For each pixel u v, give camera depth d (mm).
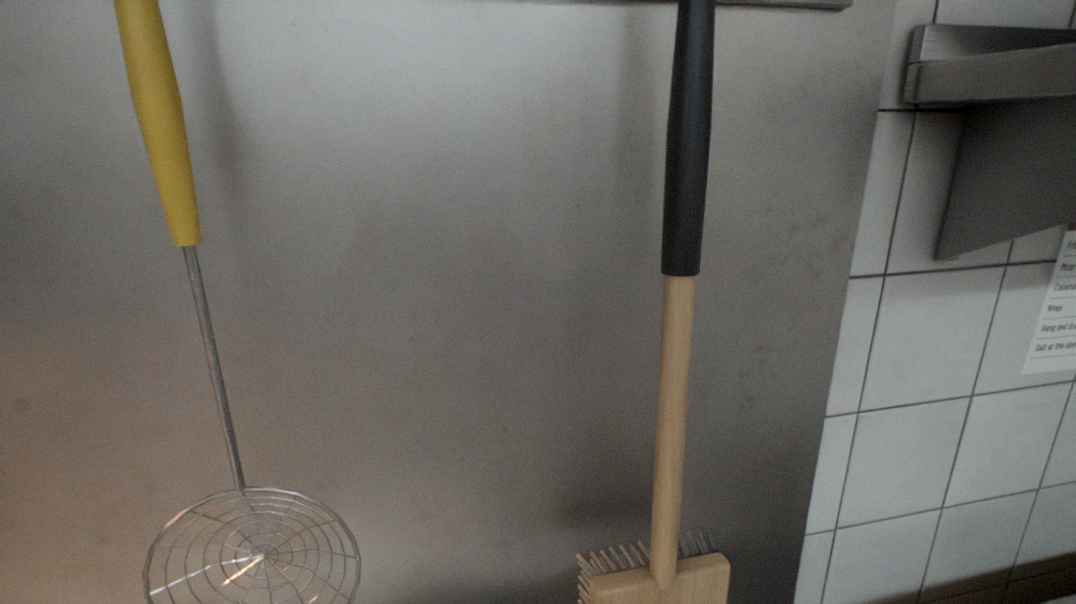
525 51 411
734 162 478
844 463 629
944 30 471
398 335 456
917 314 586
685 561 507
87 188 373
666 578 485
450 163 423
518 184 440
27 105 352
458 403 487
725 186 483
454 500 517
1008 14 501
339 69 386
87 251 385
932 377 619
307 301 430
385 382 466
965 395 642
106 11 347
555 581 577
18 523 431
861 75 481
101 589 463
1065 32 499
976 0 489
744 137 473
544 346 490
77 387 410
